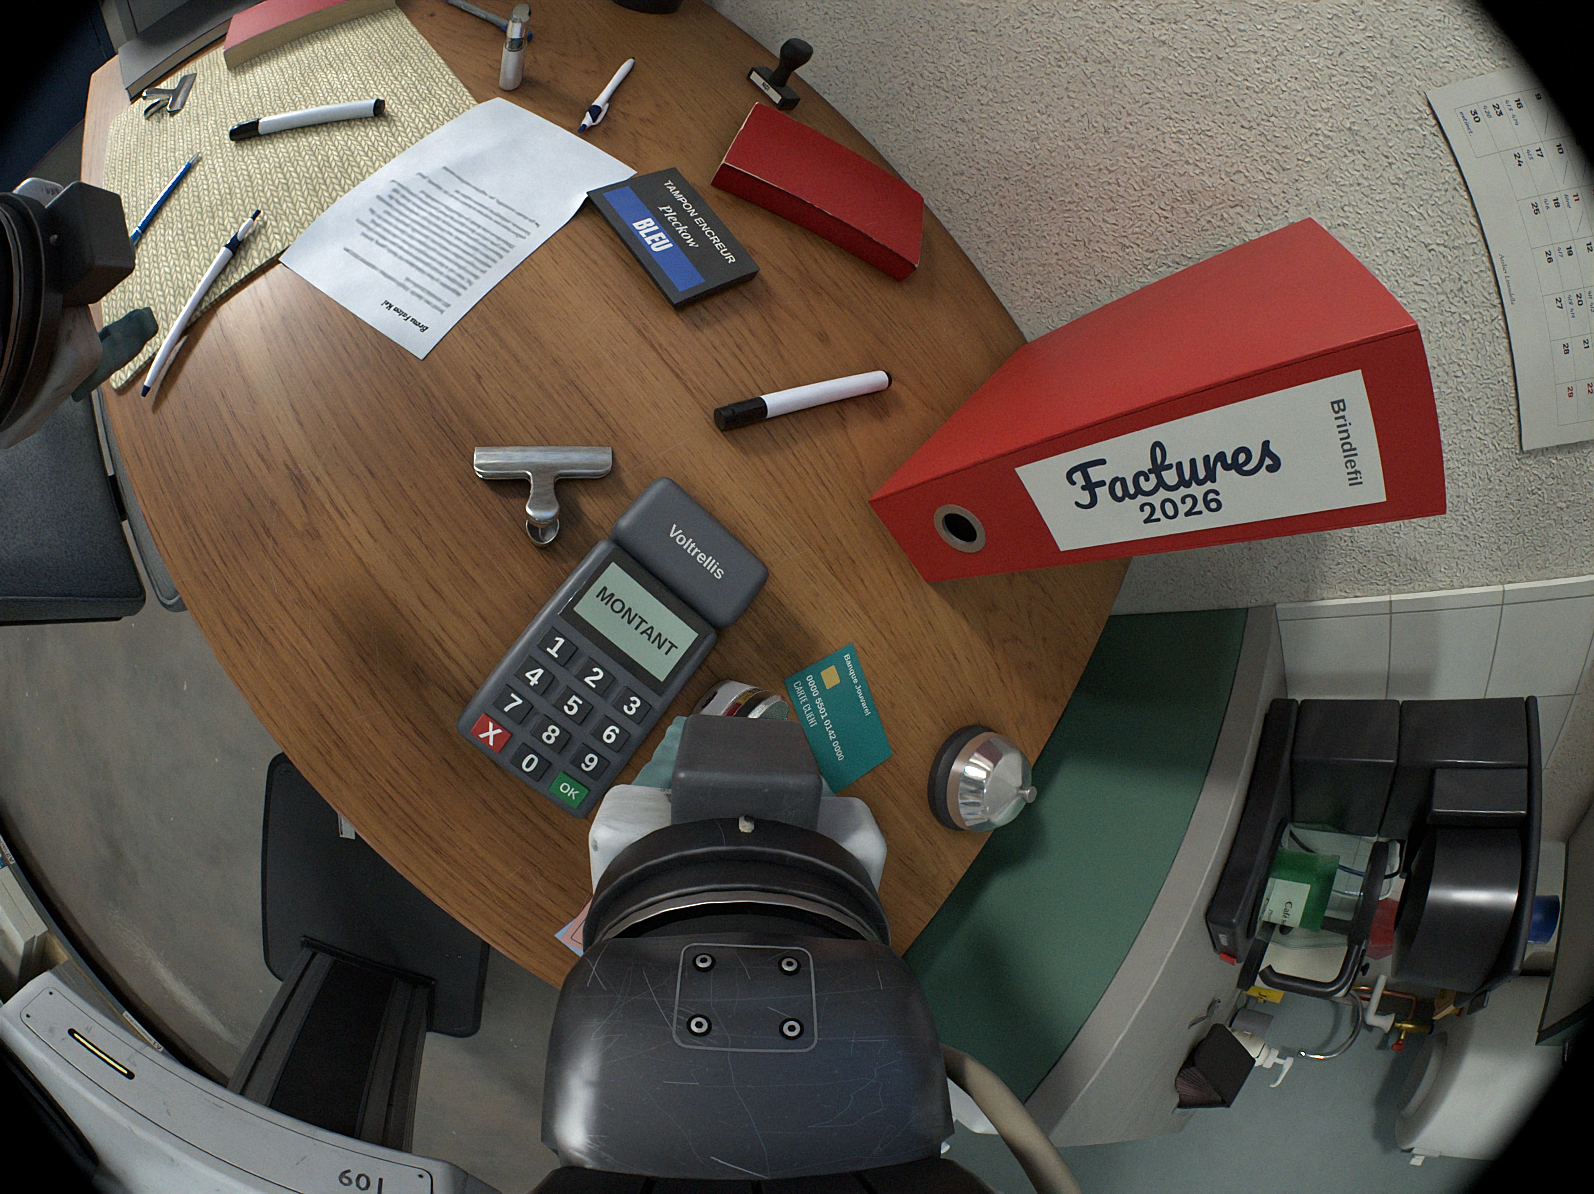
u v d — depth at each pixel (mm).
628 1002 56
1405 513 93
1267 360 115
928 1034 55
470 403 231
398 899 531
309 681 183
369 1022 370
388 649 206
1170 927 277
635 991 58
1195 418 150
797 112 351
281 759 474
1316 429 111
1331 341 91
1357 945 176
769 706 221
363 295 198
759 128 298
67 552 138
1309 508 129
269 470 175
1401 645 281
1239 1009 559
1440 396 156
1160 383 166
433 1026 503
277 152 145
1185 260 287
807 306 333
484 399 234
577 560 255
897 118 356
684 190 282
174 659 515
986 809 316
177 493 143
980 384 410
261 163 140
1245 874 282
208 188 119
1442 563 212
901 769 339
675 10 296
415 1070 352
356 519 201
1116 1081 238
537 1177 659
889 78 323
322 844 487
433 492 221
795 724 130
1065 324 394
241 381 162
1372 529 275
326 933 458
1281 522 143
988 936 396
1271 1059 311
